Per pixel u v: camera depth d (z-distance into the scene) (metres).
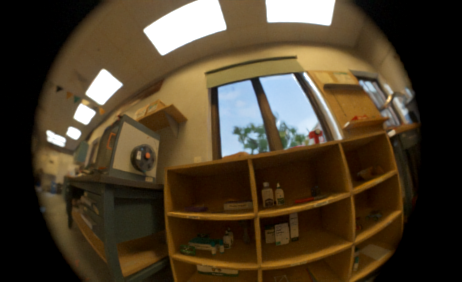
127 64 1.353
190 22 1.021
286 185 0.739
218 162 0.560
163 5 0.678
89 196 0.366
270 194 0.571
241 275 0.528
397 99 0.492
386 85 0.616
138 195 0.503
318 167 0.659
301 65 1.061
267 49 1.311
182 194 0.730
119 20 0.600
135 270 0.311
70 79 0.869
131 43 1.035
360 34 0.632
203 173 0.814
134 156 0.633
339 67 0.916
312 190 0.536
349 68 0.869
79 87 1.174
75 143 3.182
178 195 0.686
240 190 0.813
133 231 0.423
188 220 0.716
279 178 0.768
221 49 1.533
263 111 1.105
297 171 0.747
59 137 2.223
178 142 1.115
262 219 0.706
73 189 0.830
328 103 0.829
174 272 0.412
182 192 0.735
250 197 0.779
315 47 1.133
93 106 1.698
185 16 0.917
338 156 0.437
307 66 1.036
